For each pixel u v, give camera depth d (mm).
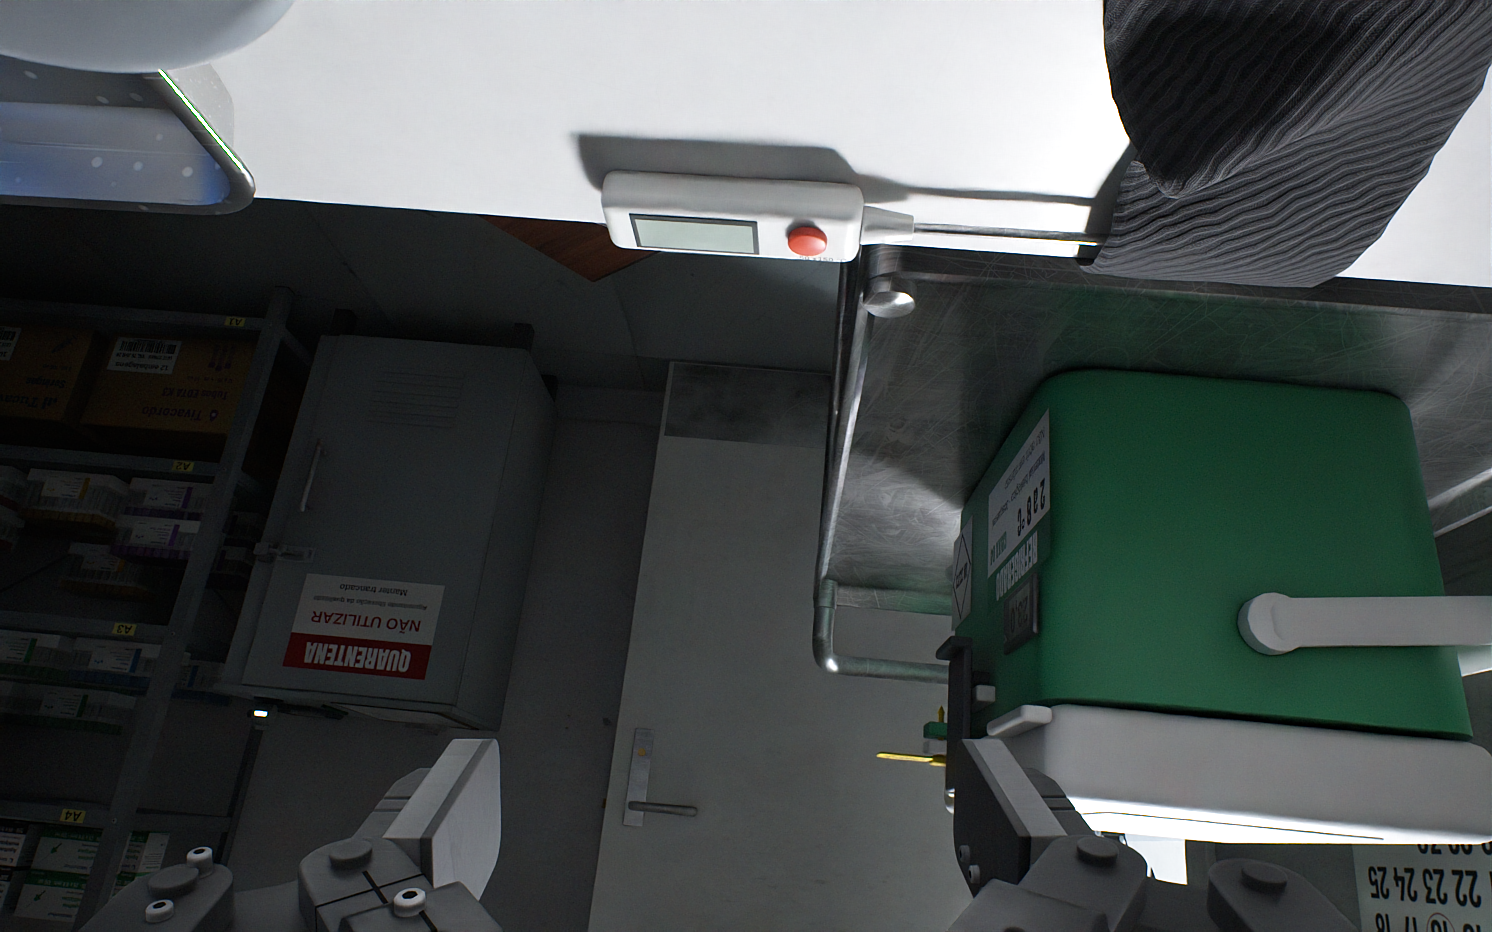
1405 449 541
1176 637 498
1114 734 479
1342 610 488
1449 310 440
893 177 312
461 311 2324
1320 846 954
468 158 323
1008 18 249
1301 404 548
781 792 2074
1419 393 556
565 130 306
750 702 2142
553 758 2320
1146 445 538
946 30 255
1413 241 318
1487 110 263
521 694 2375
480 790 155
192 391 2262
